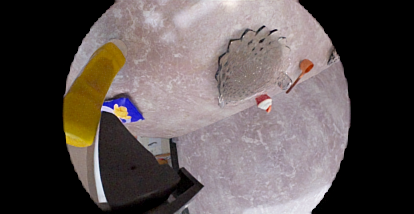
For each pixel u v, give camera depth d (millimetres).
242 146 387
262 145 339
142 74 140
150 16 63
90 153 580
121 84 138
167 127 417
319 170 152
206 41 119
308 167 192
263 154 325
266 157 314
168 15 71
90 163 524
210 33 107
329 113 179
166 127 414
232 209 298
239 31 108
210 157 459
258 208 241
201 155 493
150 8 54
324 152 162
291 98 309
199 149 513
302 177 193
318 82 229
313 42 99
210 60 154
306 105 261
